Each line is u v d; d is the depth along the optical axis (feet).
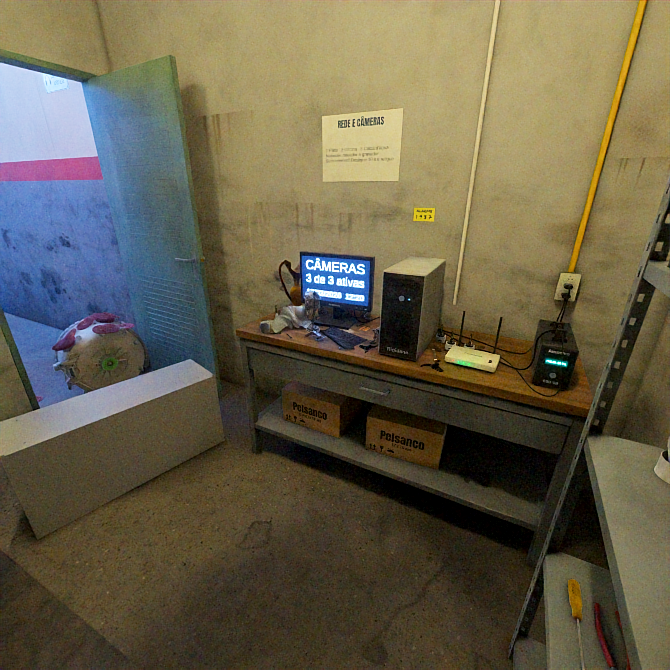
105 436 5.302
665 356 4.353
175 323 8.306
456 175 5.117
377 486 5.936
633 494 2.115
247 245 7.347
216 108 6.579
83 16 6.867
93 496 5.411
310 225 6.501
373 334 5.527
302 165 6.171
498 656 3.765
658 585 1.624
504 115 4.621
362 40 5.085
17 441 4.709
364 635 3.937
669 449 2.189
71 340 7.665
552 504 4.223
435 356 4.742
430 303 4.678
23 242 11.681
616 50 3.956
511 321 5.450
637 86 3.975
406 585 4.441
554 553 3.135
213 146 6.899
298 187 6.351
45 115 8.937
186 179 6.542
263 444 6.910
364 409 6.794
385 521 5.305
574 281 4.763
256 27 5.725
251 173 6.708
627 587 1.615
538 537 4.463
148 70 6.152
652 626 1.470
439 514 5.425
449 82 4.775
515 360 4.691
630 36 3.820
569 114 4.322
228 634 3.940
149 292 8.439
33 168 9.972
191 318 7.903
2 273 13.222
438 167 5.190
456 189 5.179
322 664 3.693
